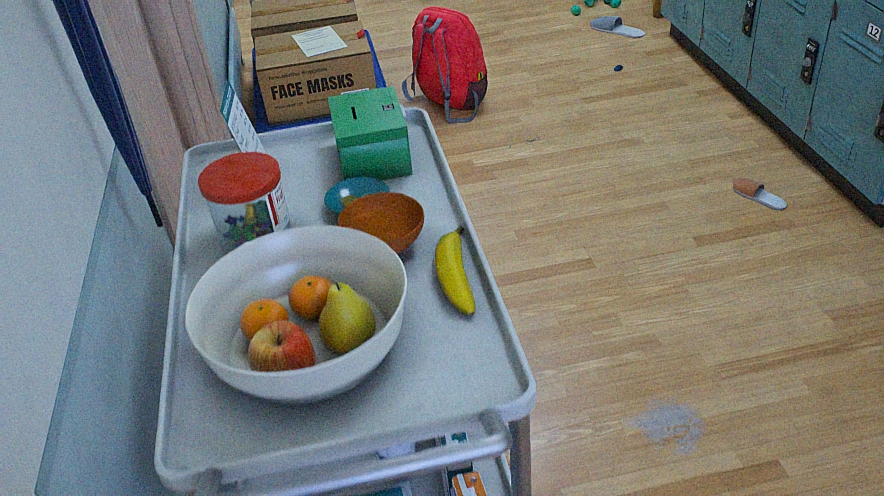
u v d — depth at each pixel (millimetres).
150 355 1251
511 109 3177
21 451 755
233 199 1067
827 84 2460
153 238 1413
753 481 1778
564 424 1945
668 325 2176
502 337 985
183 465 874
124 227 1243
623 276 2347
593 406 1980
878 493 1730
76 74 1152
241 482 1274
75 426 895
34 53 996
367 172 1266
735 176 2692
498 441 799
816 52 2477
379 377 951
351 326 942
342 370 867
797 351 2064
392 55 3659
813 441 1847
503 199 2701
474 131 3067
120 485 1003
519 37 3696
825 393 1952
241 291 1035
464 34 2989
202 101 2524
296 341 909
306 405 926
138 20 2287
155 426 1204
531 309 2270
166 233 1520
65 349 912
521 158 2891
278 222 1126
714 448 1855
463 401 911
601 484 1805
